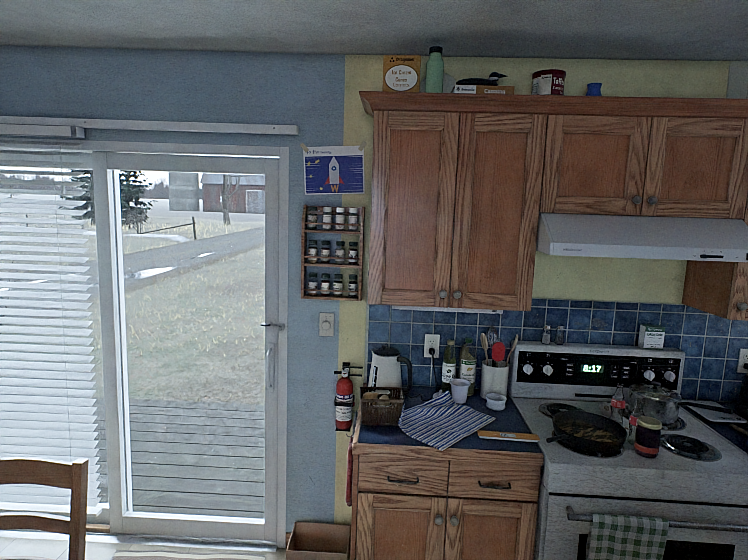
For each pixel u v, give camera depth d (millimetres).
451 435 1838
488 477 1766
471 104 1838
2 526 1551
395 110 1868
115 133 2242
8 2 1708
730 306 1920
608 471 1667
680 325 2245
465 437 1840
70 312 2329
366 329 2317
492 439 1832
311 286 2249
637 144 1841
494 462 1741
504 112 1849
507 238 1924
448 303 1964
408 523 1817
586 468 1669
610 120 1833
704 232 1807
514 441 1823
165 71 2192
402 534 1824
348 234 2261
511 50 2018
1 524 1549
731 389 2277
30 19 1866
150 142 2242
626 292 2242
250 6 1653
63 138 2257
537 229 1904
